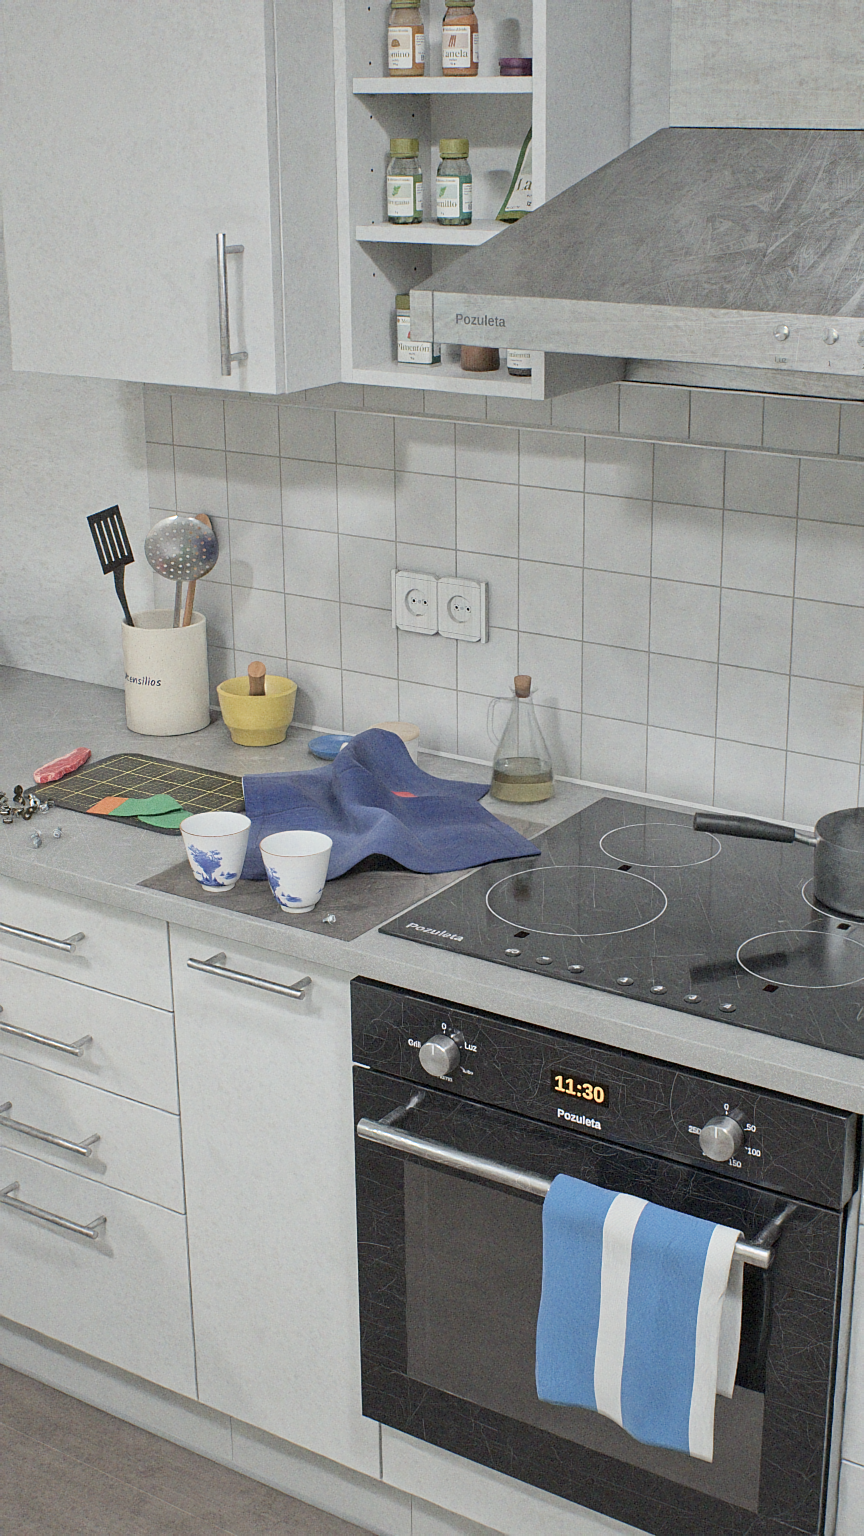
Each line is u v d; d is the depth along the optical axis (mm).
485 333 2111
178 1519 2700
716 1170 2070
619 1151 2133
